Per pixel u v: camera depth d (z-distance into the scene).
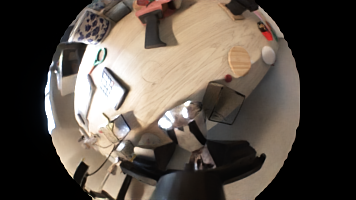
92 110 0.271
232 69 0.175
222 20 0.130
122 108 0.245
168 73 0.201
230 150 0.052
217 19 0.132
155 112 0.238
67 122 0.295
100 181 0.251
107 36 0.162
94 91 0.229
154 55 0.187
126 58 0.192
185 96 0.217
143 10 0.094
